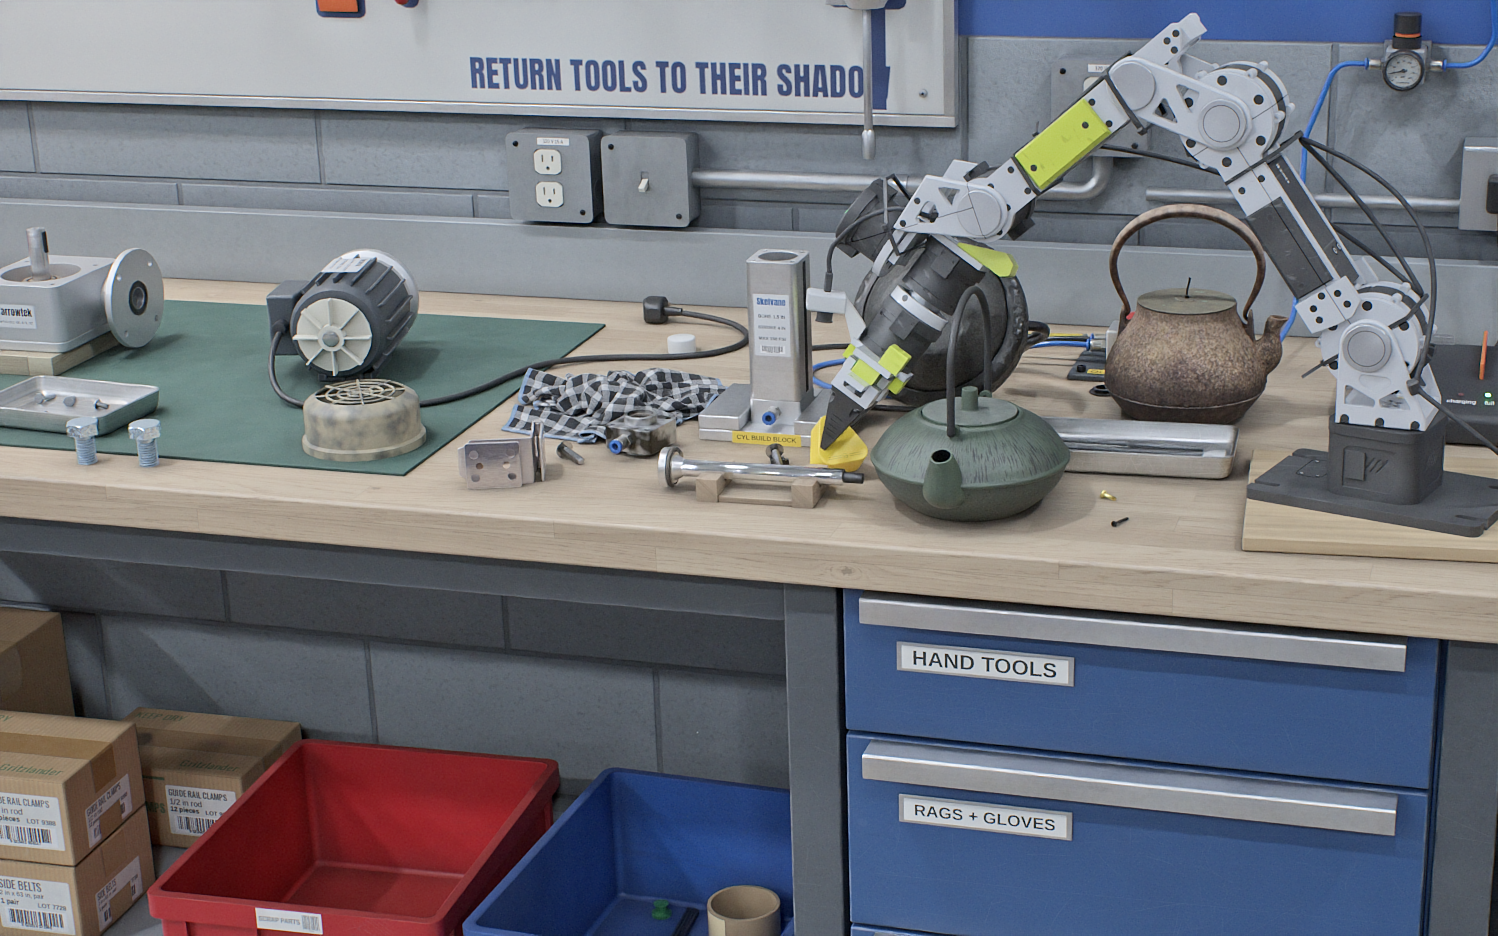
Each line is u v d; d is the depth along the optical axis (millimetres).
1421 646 2032
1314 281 2070
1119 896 2192
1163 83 2068
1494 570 2007
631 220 2851
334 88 2947
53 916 2835
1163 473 2244
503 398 2532
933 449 2120
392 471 2318
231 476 2328
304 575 2353
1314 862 2125
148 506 2313
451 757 2925
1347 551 2044
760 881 2851
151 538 2391
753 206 2858
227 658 3295
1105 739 2145
